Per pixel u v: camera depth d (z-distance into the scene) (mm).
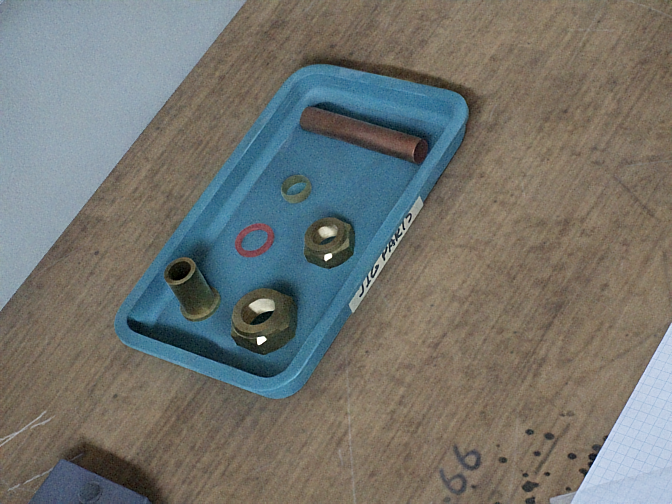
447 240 873
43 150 954
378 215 896
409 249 878
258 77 1010
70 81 958
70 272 952
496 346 817
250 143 942
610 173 866
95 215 977
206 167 973
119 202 978
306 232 885
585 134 890
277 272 893
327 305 866
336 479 796
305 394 837
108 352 901
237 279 899
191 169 976
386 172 915
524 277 840
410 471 785
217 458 829
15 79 922
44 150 955
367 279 861
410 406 810
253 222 924
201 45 1047
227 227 928
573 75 922
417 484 779
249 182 944
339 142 943
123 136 1008
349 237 879
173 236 912
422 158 912
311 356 825
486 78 944
